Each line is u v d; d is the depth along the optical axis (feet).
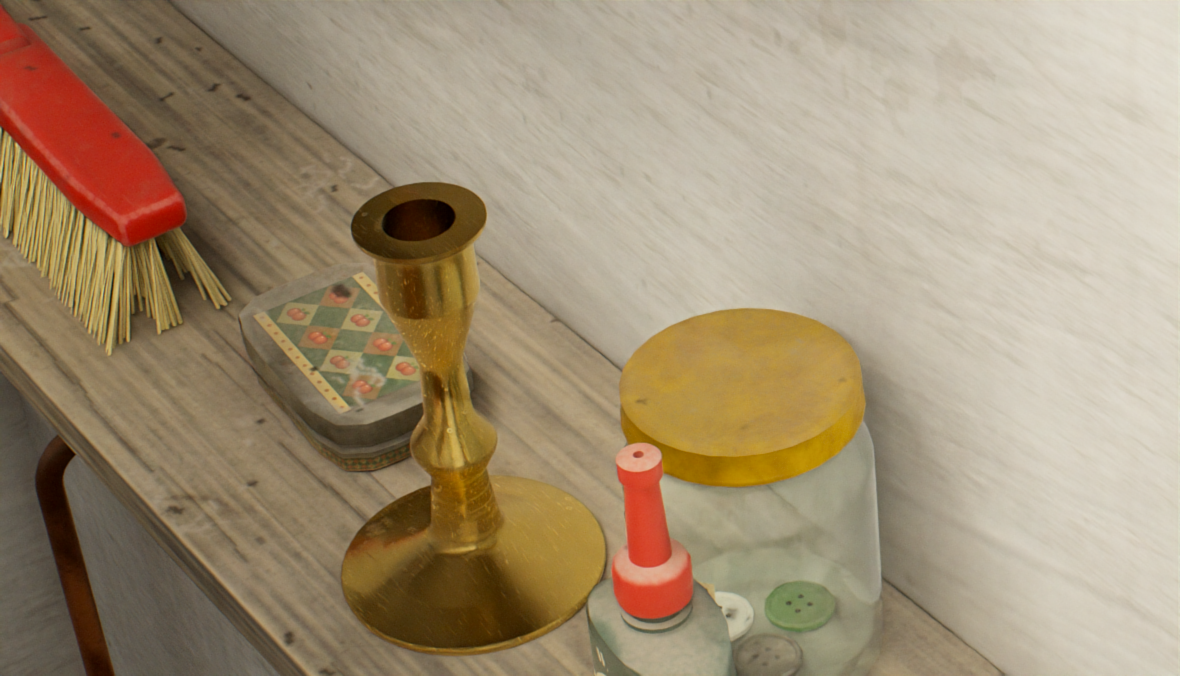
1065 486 2.831
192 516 3.251
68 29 4.151
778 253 3.094
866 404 3.069
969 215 2.780
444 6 3.507
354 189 3.803
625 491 2.630
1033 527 2.904
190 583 5.326
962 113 2.723
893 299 2.948
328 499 3.278
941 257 2.847
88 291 3.541
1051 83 2.595
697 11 3.035
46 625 6.060
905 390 2.996
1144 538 2.758
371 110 3.796
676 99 3.141
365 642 3.081
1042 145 2.642
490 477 3.292
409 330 2.955
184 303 3.591
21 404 5.797
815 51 2.884
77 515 5.789
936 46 2.714
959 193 2.779
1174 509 2.701
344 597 3.129
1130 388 2.681
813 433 2.815
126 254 3.466
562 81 3.334
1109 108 2.543
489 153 3.560
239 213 3.757
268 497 3.280
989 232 2.764
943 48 2.706
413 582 3.112
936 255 2.853
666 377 2.887
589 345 3.523
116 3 4.212
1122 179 2.567
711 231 3.190
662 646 2.687
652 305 3.366
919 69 2.751
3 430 5.790
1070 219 2.652
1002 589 2.996
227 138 3.906
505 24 3.394
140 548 5.508
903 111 2.800
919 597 3.137
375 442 3.298
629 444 2.855
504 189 3.565
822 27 2.857
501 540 3.139
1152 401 2.662
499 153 3.538
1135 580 2.798
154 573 5.499
